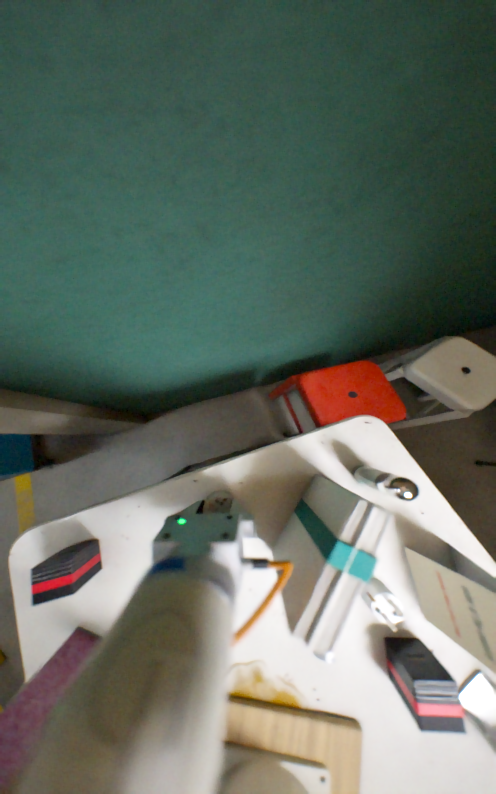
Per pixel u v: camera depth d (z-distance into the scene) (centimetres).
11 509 89.7
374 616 25.0
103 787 6.6
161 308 33.9
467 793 20.5
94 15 11.1
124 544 27.1
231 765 19.9
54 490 92.4
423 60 15.9
